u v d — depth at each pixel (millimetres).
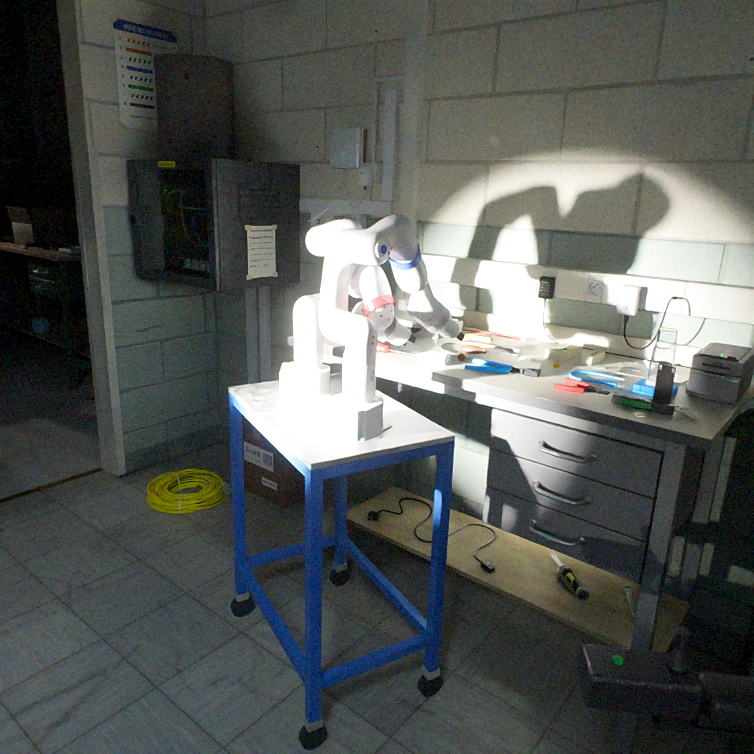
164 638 1917
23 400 3951
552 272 1958
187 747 1547
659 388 1424
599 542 1476
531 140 1975
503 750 1570
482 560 2057
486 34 2001
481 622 2040
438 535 1579
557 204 1962
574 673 1835
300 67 2524
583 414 1405
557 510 1538
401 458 1451
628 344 1808
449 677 1802
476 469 2361
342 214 2538
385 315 1549
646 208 1799
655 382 1431
